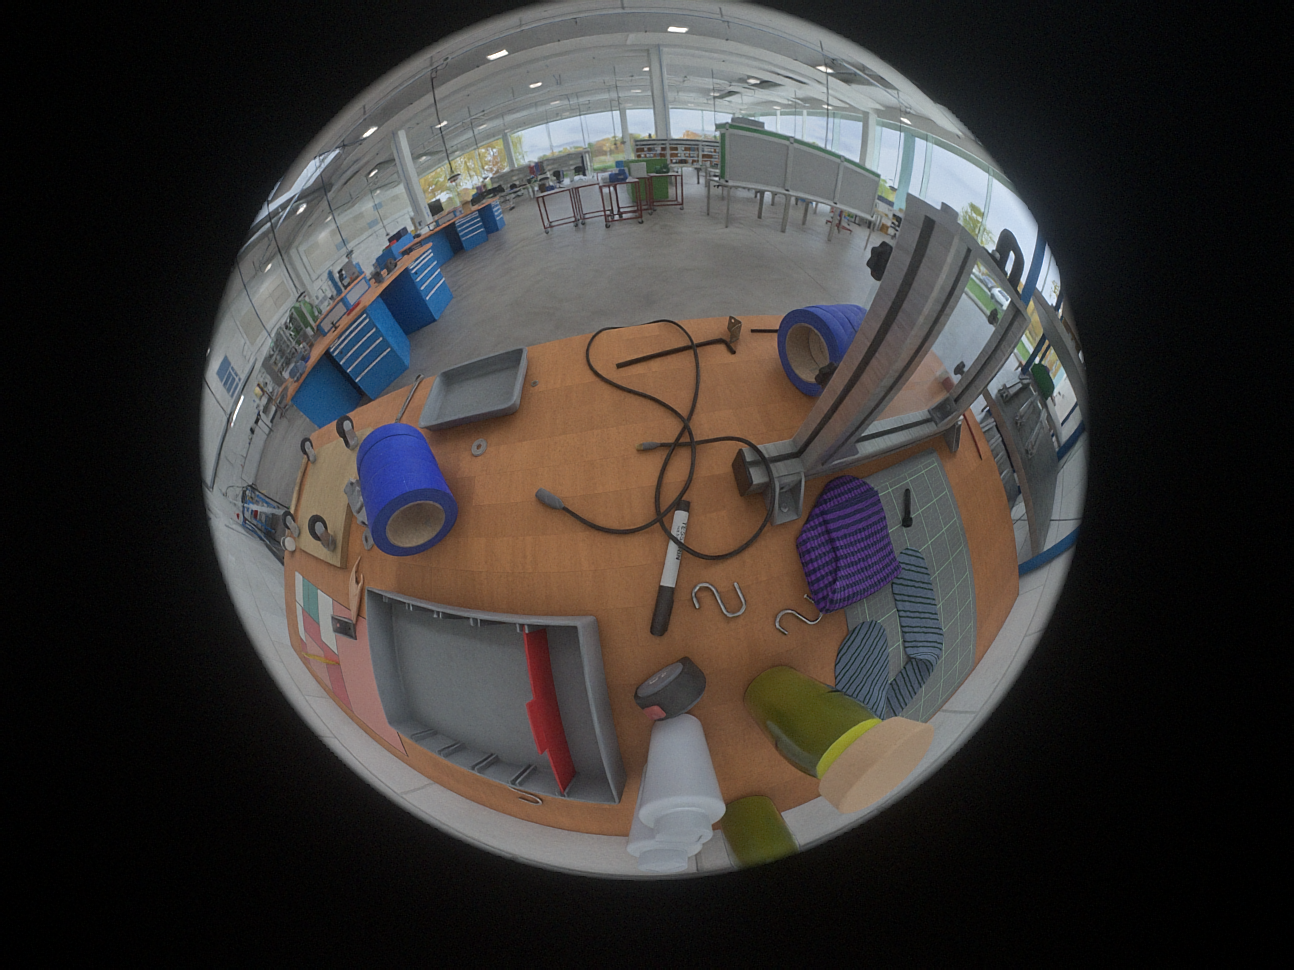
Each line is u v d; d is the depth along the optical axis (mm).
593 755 131
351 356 1410
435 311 2379
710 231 3047
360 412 428
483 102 3428
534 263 2839
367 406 434
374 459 197
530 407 369
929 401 323
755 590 227
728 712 158
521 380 377
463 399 388
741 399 348
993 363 129
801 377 334
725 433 323
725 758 122
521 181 10010
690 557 253
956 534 193
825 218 4435
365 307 1267
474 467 323
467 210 3552
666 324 442
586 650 169
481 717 145
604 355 411
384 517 176
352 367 1460
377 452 206
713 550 254
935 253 54
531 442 337
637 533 270
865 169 1784
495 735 132
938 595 160
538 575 250
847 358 159
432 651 185
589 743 141
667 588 226
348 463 326
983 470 227
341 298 1312
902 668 126
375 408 424
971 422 285
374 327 1471
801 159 2037
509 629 213
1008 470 418
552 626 217
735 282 2168
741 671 183
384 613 188
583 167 7093
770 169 2306
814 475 269
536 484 306
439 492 232
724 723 151
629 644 210
